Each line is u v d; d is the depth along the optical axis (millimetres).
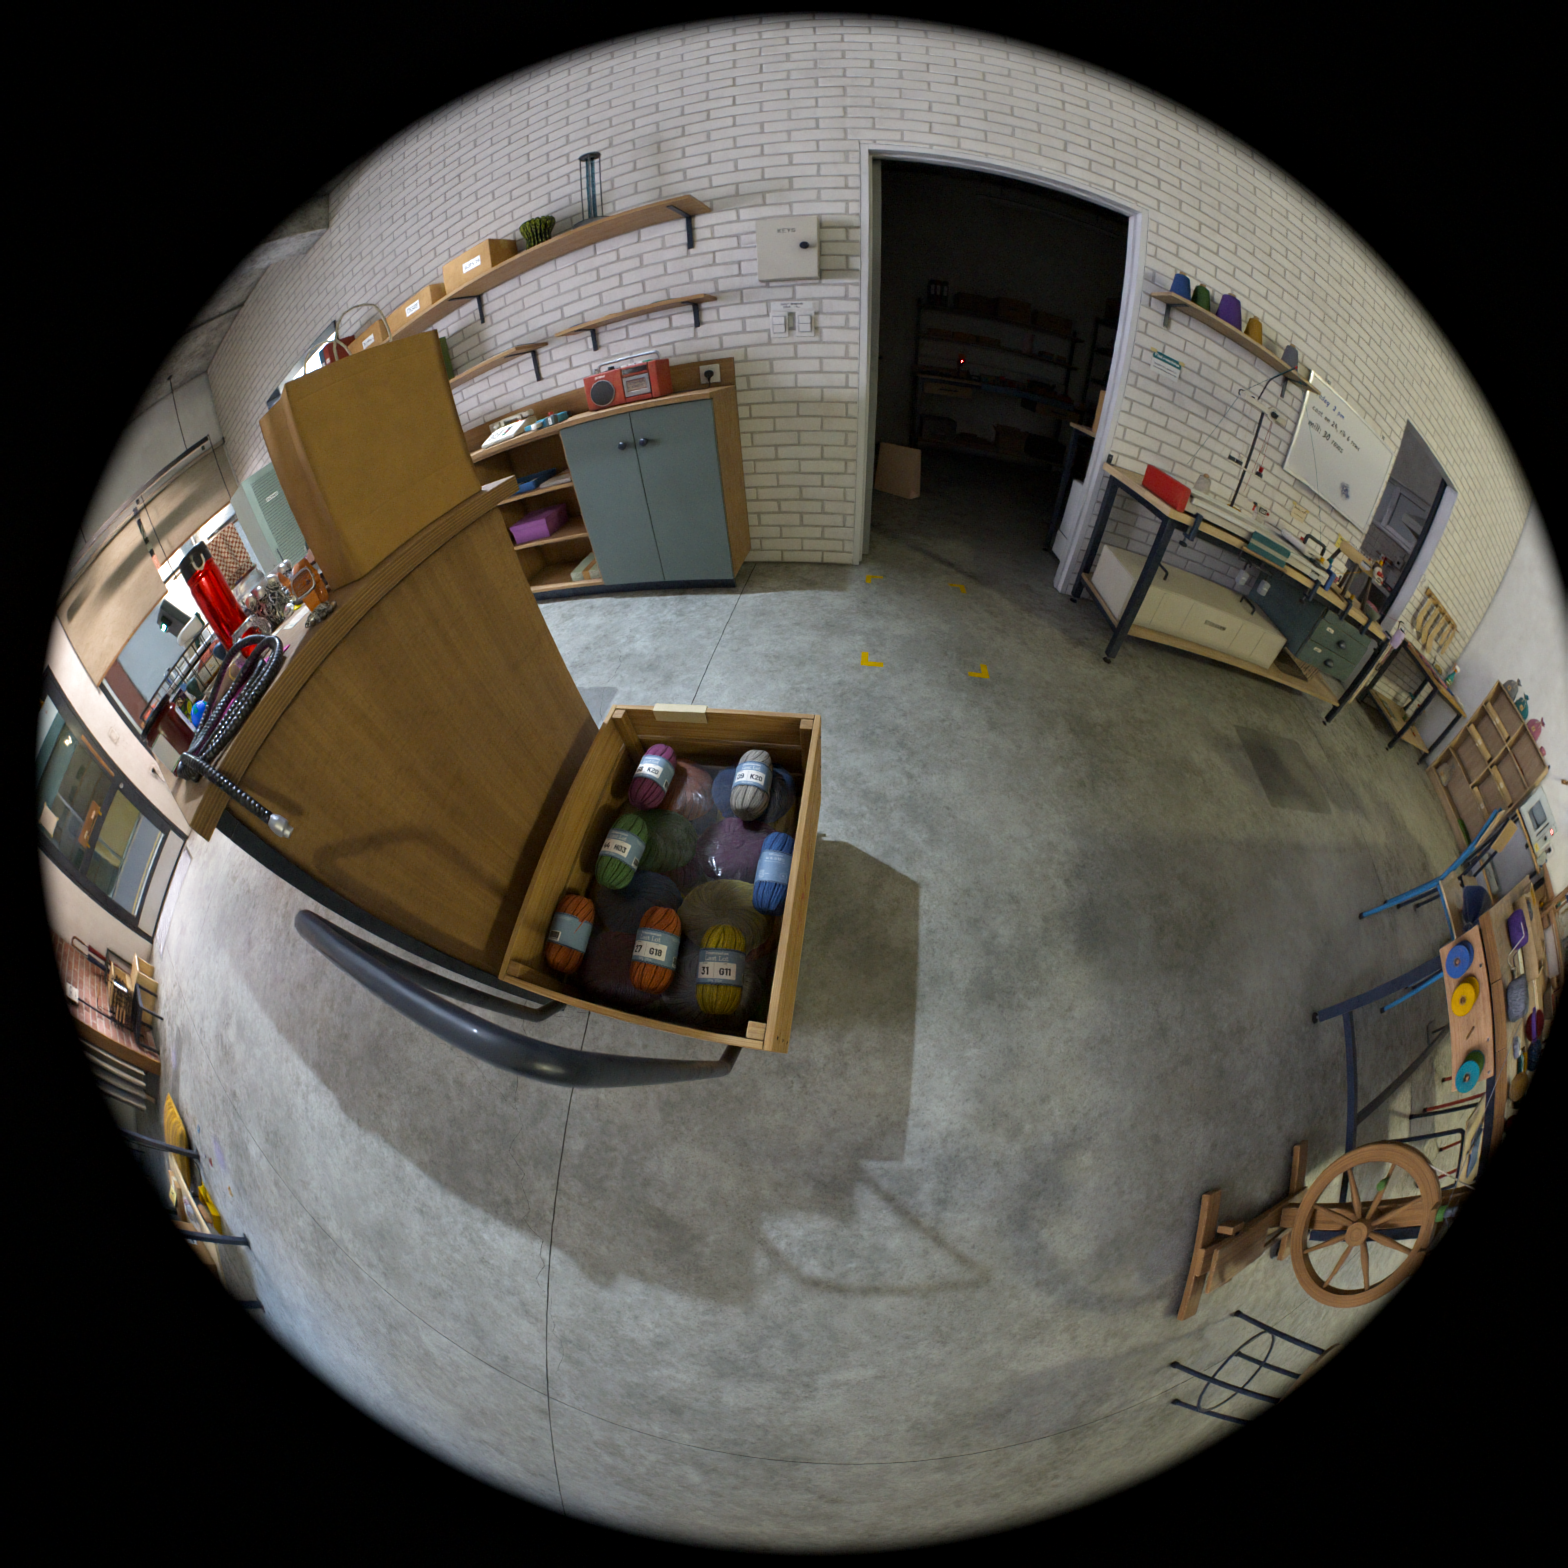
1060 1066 760
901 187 1302
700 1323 414
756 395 1335
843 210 615
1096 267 1551
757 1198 626
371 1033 716
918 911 1004
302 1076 543
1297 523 1066
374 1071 651
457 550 442
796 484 1673
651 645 1630
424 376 255
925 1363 331
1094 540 1563
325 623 254
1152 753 1283
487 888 599
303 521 228
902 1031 842
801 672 1502
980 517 2493
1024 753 1282
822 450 1531
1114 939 924
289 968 752
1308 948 789
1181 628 1398
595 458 1294
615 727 845
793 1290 487
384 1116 580
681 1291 468
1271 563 917
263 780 207
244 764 174
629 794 791
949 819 1151
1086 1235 492
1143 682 1511
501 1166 593
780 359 1199
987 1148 670
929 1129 709
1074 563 1751
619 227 578
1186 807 1147
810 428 1450
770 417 1419
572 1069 168
